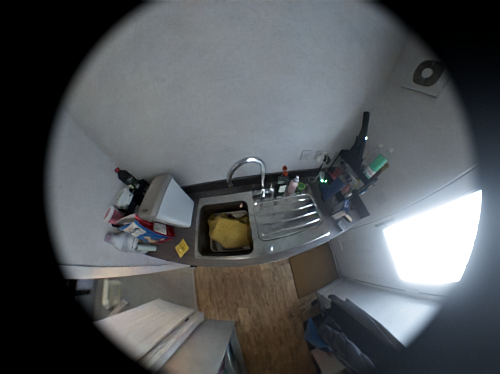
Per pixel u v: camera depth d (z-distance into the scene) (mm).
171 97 173
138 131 190
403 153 174
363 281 384
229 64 153
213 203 641
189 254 398
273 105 319
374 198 422
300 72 194
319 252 1065
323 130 445
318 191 722
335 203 645
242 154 520
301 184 708
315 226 543
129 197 249
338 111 333
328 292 569
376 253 381
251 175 685
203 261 389
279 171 711
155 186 314
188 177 558
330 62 134
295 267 965
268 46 113
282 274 918
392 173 269
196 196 672
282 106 325
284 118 377
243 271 944
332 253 1014
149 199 264
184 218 465
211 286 739
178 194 446
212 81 189
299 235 513
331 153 625
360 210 546
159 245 376
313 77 206
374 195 423
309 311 493
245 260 423
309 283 782
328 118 376
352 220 536
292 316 478
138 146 239
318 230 522
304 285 773
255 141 466
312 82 225
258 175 686
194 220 548
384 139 277
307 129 438
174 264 547
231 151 487
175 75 118
